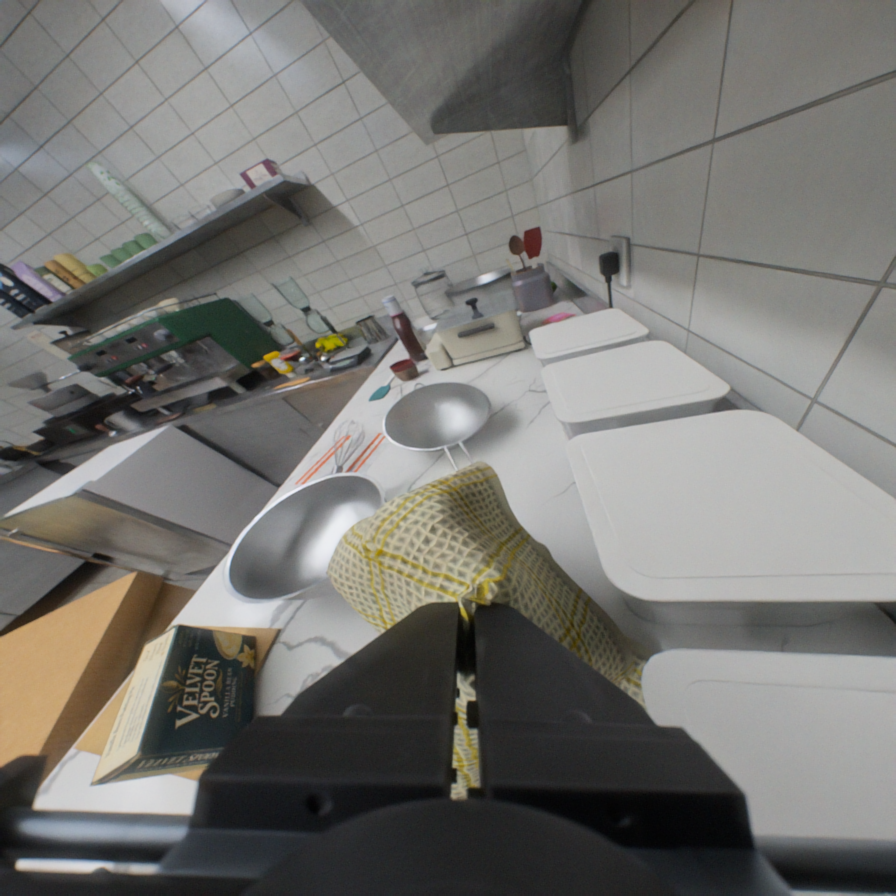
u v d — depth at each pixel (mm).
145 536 1276
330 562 182
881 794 87
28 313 1614
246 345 1552
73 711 713
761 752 99
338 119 1065
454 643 89
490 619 106
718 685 114
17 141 1171
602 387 303
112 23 936
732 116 219
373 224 1304
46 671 815
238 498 1651
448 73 388
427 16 279
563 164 680
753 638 208
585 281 804
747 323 267
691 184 284
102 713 315
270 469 1820
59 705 712
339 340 1636
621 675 173
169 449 1441
